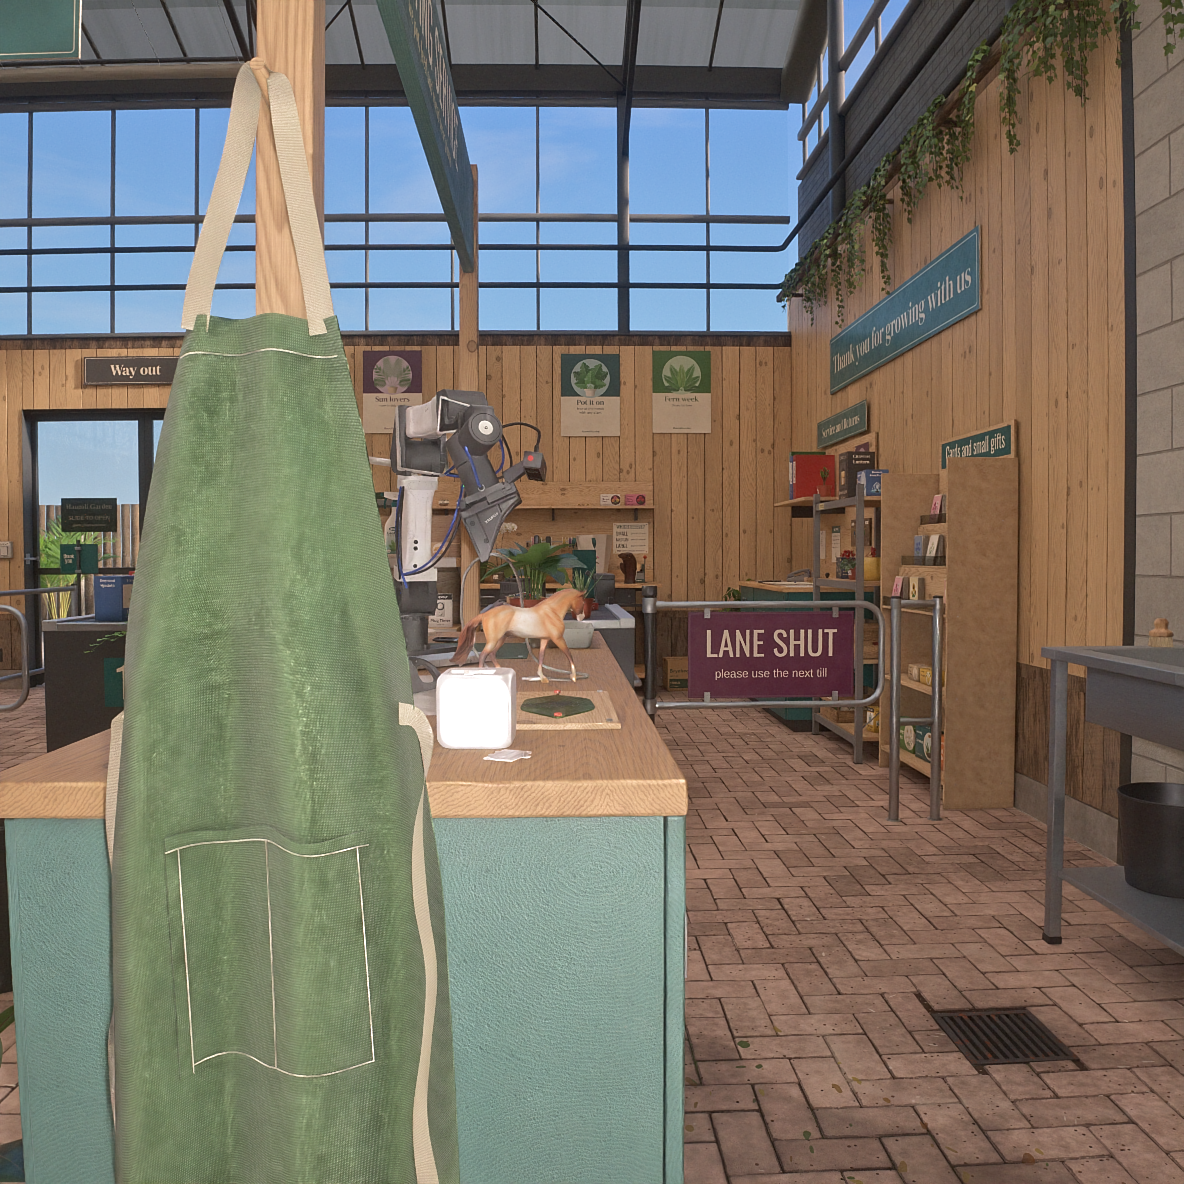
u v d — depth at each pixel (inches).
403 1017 32.71
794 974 104.13
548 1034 37.23
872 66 252.48
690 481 335.23
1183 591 124.40
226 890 31.90
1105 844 142.57
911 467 222.58
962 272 191.33
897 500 203.88
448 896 36.94
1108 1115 75.88
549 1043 37.25
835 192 282.71
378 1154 32.41
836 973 104.26
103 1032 36.74
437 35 72.06
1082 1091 79.65
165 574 30.56
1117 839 139.21
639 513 334.37
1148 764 132.01
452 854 36.89
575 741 43.80
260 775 31.19
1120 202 137.15
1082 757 149.41
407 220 330.75
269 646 30.53
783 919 120.31
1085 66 142.56
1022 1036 89.39
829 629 163.28
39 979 36.60
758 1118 76.96
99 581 163.00
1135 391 134.41
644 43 317.68
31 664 333.81
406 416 71.69
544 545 98.81
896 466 232.43
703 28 312.16
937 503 199.02
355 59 321.67
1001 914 120.68
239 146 30.80
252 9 293.67
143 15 302.06
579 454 333.84
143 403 329.63
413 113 67.17
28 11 133.06
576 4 303.04
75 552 261.21
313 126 33.19
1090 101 144.13
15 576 329.75
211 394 30.91
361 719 32.19
